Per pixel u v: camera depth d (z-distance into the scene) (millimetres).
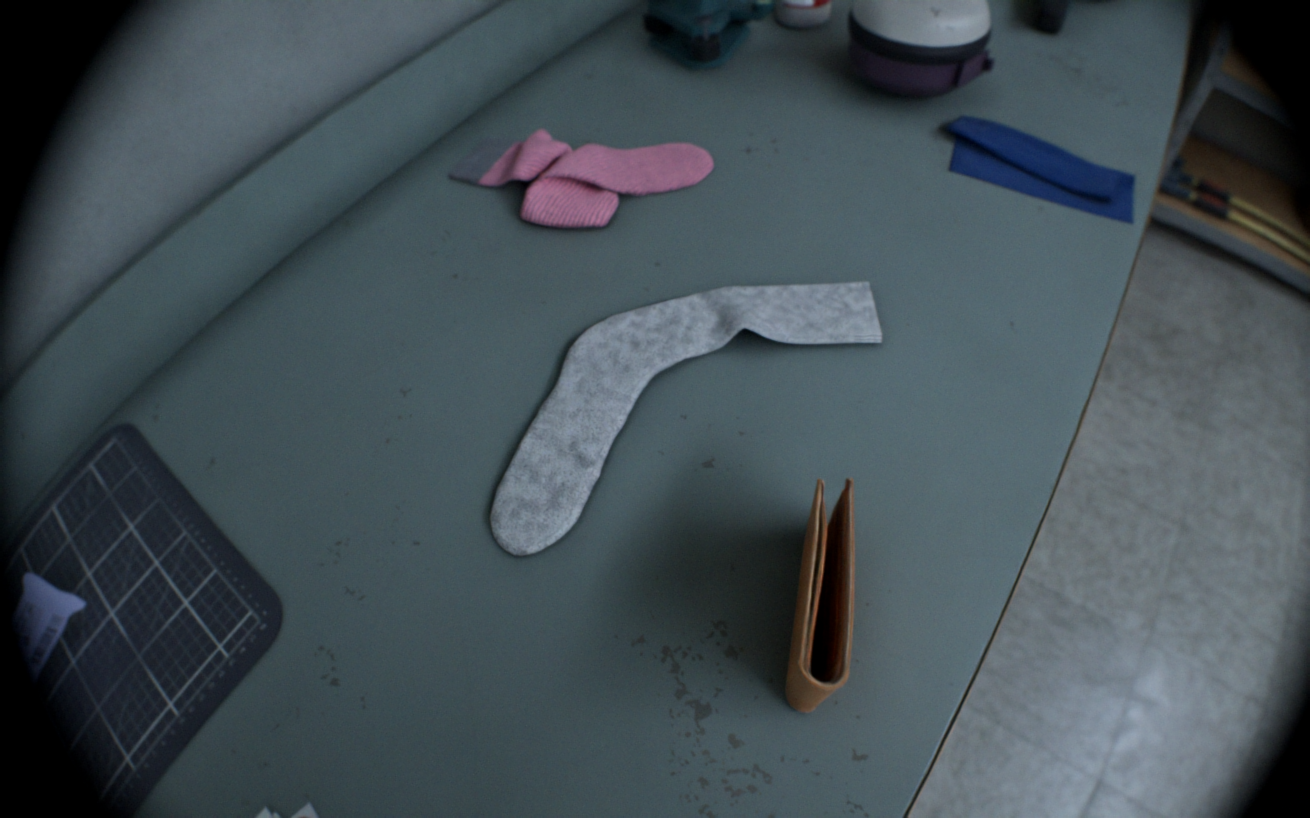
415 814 309
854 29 574
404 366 478
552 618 362
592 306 494
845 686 328
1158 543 1215
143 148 426
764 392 435
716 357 455
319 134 534
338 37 518
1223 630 1102
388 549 395
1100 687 1083
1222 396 1385
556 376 459
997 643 1150
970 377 426
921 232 507
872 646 338
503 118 658
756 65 673
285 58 488
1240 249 1527
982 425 405
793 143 587
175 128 441
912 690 323
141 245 461
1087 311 449
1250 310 1517
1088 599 1173
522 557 384
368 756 327
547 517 388
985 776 1028
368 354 488
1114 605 1160
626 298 495
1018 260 482
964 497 380
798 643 282
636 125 625
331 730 336
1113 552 1217
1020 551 358
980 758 1046
